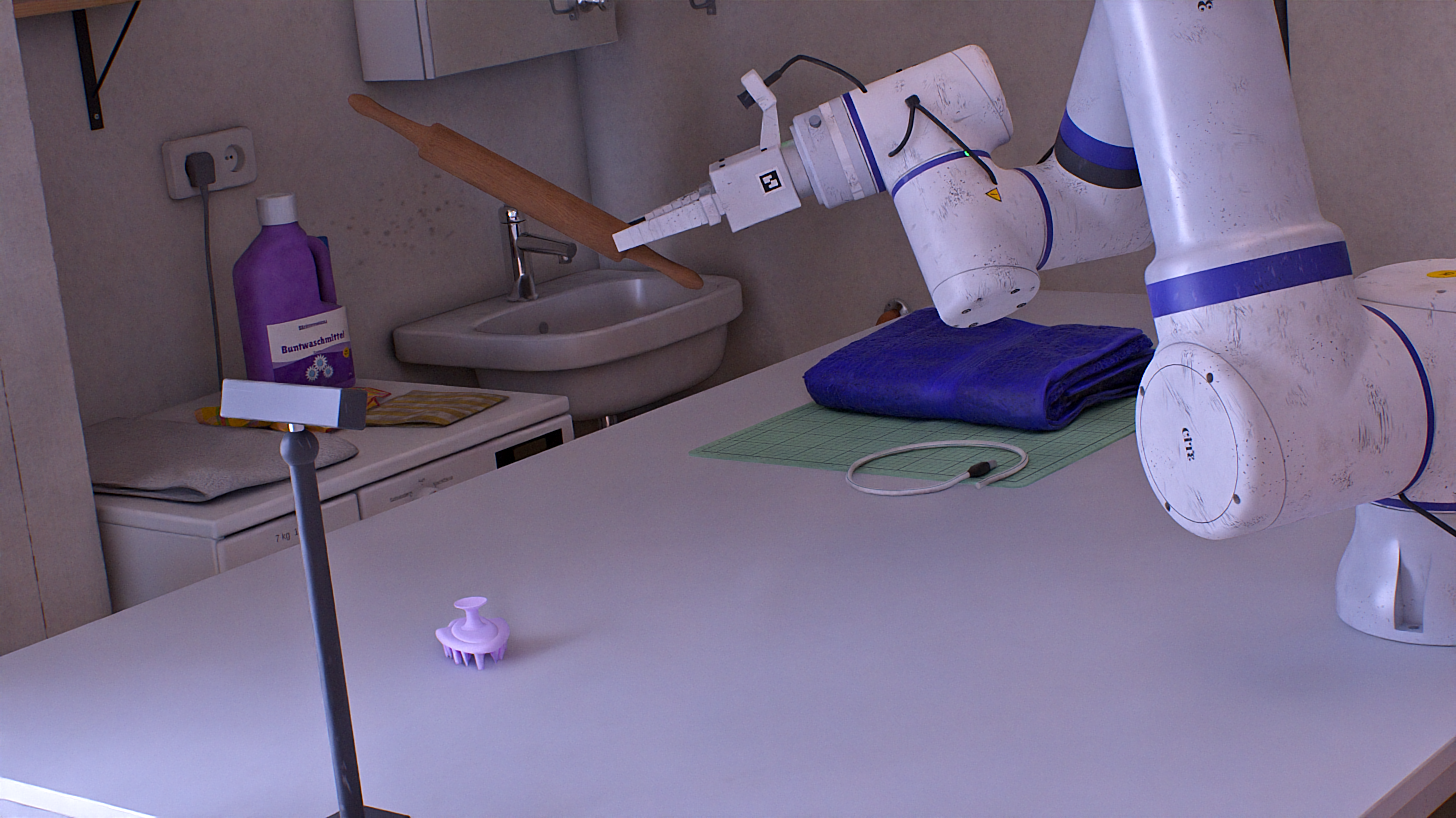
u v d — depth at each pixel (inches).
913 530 98.81
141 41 138.95
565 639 89.88
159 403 141.52
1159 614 86.16
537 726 81.47
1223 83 76.72
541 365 147.53
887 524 99.97
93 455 123.44
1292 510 77.00
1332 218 136.23
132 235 139.32
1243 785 71.16
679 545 99.98
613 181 167.12
